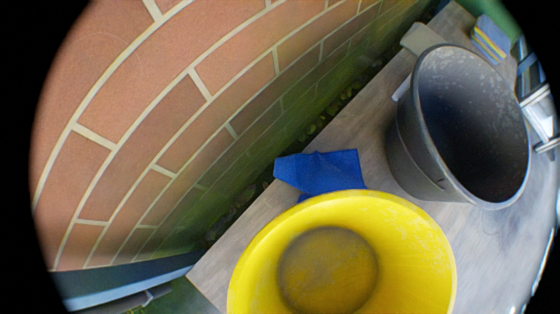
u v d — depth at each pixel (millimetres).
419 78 422
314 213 349
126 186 254
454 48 353
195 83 243
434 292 303
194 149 342
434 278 311
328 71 546
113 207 251
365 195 295
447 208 543
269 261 416
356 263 519
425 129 312
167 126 255
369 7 421
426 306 310
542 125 609
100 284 209
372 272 513
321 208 329
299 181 547
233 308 267
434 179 360
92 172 185
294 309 497
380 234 445
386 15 533
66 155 139
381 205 318
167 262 431
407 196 552
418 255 352
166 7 137
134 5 111
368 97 606
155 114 224
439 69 418
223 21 202
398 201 292
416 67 335
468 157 528
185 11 156
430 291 314
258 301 364
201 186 453
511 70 652
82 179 175
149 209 339
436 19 687
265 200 555
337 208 355
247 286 317
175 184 363
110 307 337
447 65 404
